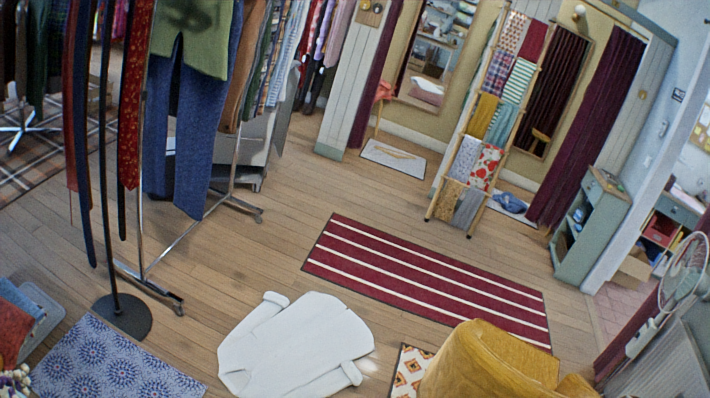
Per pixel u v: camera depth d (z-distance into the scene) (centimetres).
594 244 269.2
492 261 284.8
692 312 149.5
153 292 175.3
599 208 256.6
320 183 305.8
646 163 243.0
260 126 241.7
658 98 244.6
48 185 205.4
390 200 315.3
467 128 281.3
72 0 78.5
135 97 103.9
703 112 321.8
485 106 271.2
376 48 304.3
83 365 65.2
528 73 258.7
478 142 278.3
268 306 188.4
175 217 224.8
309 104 414.7
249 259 216.5
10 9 156.5
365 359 183.1
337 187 308.1
